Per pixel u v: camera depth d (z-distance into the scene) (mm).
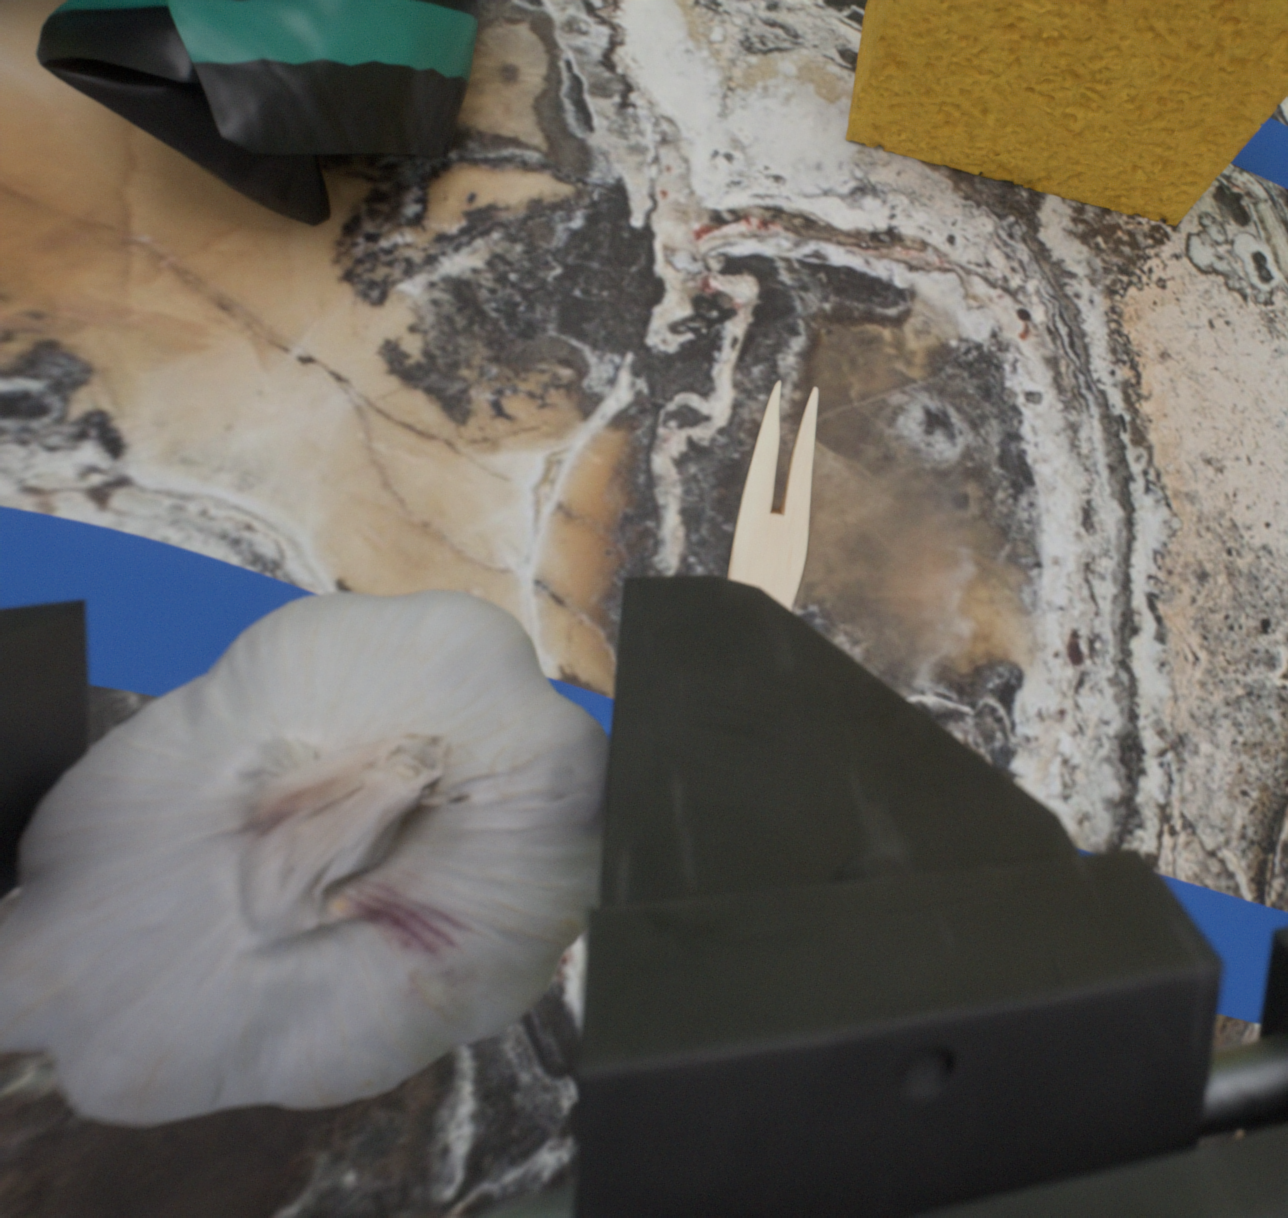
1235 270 450
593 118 372
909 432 369
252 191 300
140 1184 241
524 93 366
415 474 308
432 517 306
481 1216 55
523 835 109
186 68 273
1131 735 355
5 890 107
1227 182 467
